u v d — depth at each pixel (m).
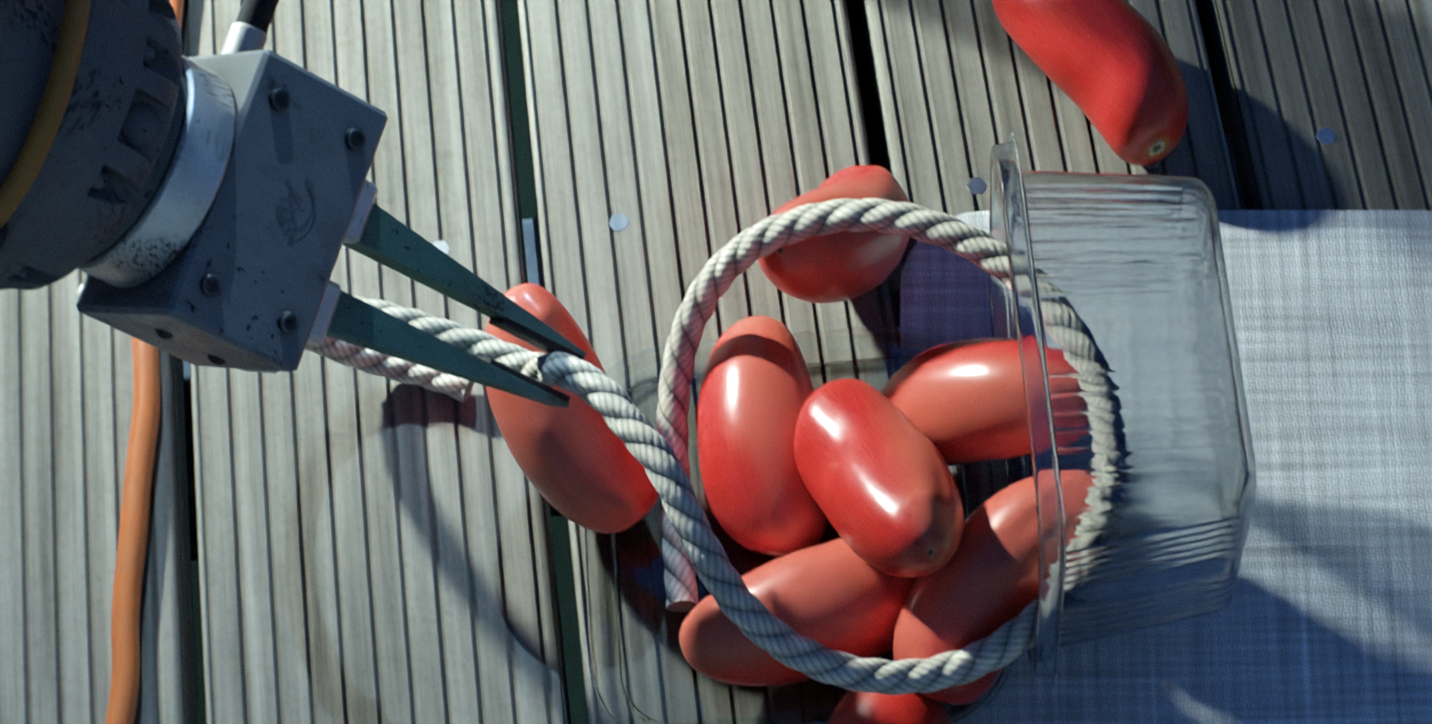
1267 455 1.014
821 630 0.952
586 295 1.055
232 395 1.045
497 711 0.991
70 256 0.805
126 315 0.850
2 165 0.775
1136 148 1.046
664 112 1.085
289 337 0.849
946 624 0.934
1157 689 0.981
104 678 1.002
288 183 0.847
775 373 0.990
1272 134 1.070
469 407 1.039
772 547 0.981
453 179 1.077
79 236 0.800
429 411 1.039
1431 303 1.036
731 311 1.050
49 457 1.037
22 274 0.808
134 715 0.989
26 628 1.011
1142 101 1.038
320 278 0.855
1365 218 1.051
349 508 1.025
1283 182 1.061
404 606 1.009
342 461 1.032
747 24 1.099
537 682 0.995
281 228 0.846
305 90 0.850
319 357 1.050
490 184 1.076
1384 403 1.020
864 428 0.951
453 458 1.031
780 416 0.981
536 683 0.995
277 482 1.030
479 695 0.994
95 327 1.058
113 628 1.000
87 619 1.011
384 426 1.037
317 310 0.855
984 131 1.075
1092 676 0.984
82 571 1.019
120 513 1.027
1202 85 1.079
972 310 1.042
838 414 0.960
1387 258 1.044
